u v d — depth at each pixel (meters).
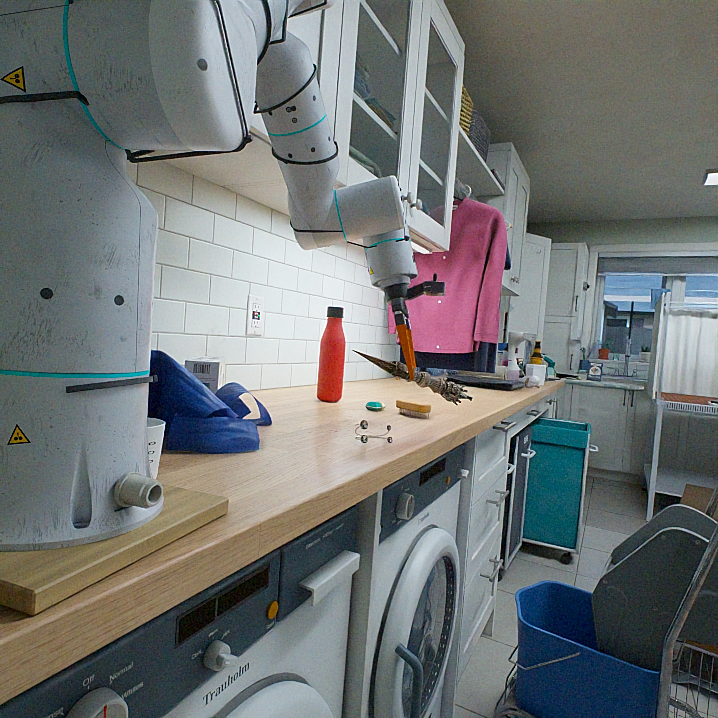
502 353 2.977
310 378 1.713
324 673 0.761
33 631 0.282
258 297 1.424
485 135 2.416
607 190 3.996
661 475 3.721
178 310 1.176
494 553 1.766
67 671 0.380
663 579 1.103
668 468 3.980
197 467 0.622
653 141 3.035
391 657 0.927
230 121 0.384
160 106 0.354
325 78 1.075
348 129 1.179
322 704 0.676
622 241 4.808
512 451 2.258
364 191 0.902
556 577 2.406
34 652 0.284
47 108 0.354
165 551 0.387
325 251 1.730
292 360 1.609
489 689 1.584
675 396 3.684
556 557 2.642
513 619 2.004
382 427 1.001
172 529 0.400
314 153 0.817
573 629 1.448
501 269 1.952
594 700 1.156
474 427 1.167
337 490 0.591
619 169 3.529
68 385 0.357
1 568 0.313
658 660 1.107
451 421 1.145
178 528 0.407
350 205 0.902
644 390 4.197
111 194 0.366
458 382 2.213
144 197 0.403
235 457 0.684
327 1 0.651
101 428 0.374
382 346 2.218
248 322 1.394
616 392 4.302
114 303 0.374
